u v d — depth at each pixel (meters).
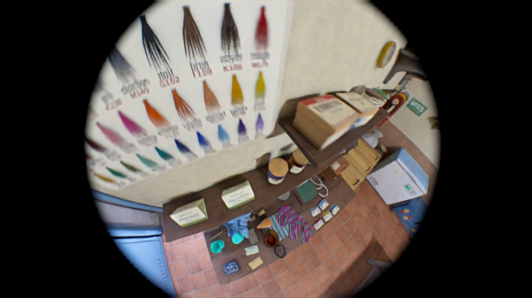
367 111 0.271
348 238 1.148
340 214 1.383
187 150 0.248
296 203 0.836
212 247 0.553
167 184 0.334
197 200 0.451
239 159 0.438
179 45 0.104
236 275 0.495
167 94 0.143
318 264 0.975
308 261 1.012
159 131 0.179
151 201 0.364
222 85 0.180
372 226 1.200
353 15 0.152
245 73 0.182
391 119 1.409
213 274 0.876
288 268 0.969
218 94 0.190
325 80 0.304
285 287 0.818
